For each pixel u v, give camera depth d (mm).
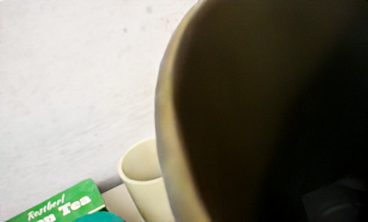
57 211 348
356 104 232
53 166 432
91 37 385
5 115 374
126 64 420
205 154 78
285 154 211
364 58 217
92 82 409
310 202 240
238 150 140
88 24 377
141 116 462
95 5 371
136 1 391
